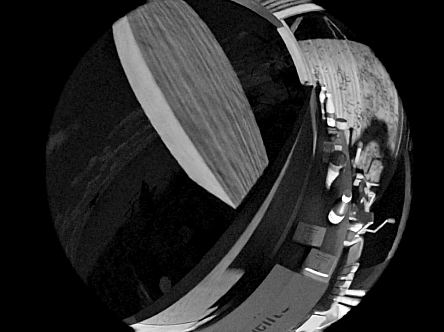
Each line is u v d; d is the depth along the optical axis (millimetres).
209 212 2065
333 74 390
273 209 139
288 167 154
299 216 301
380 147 341
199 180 129
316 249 183
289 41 369
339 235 182
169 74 50
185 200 2691
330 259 138
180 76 56
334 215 193
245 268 125
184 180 3479
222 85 80
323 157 381
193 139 74
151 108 76
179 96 60
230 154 99
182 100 62
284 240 269
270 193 122
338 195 266
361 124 443
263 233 134
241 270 118
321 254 164
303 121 209
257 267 166
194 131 73
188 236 1302
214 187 109
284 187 155
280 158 154
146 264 1404
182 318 51
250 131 113
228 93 86
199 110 72
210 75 71
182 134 71
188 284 68
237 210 121
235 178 109
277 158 157
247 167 119
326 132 478
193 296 64
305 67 473
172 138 90
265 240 148
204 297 76
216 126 84
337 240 176
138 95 78
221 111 85
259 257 153
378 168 427
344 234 172
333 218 199
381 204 503
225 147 94
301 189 279
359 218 287
